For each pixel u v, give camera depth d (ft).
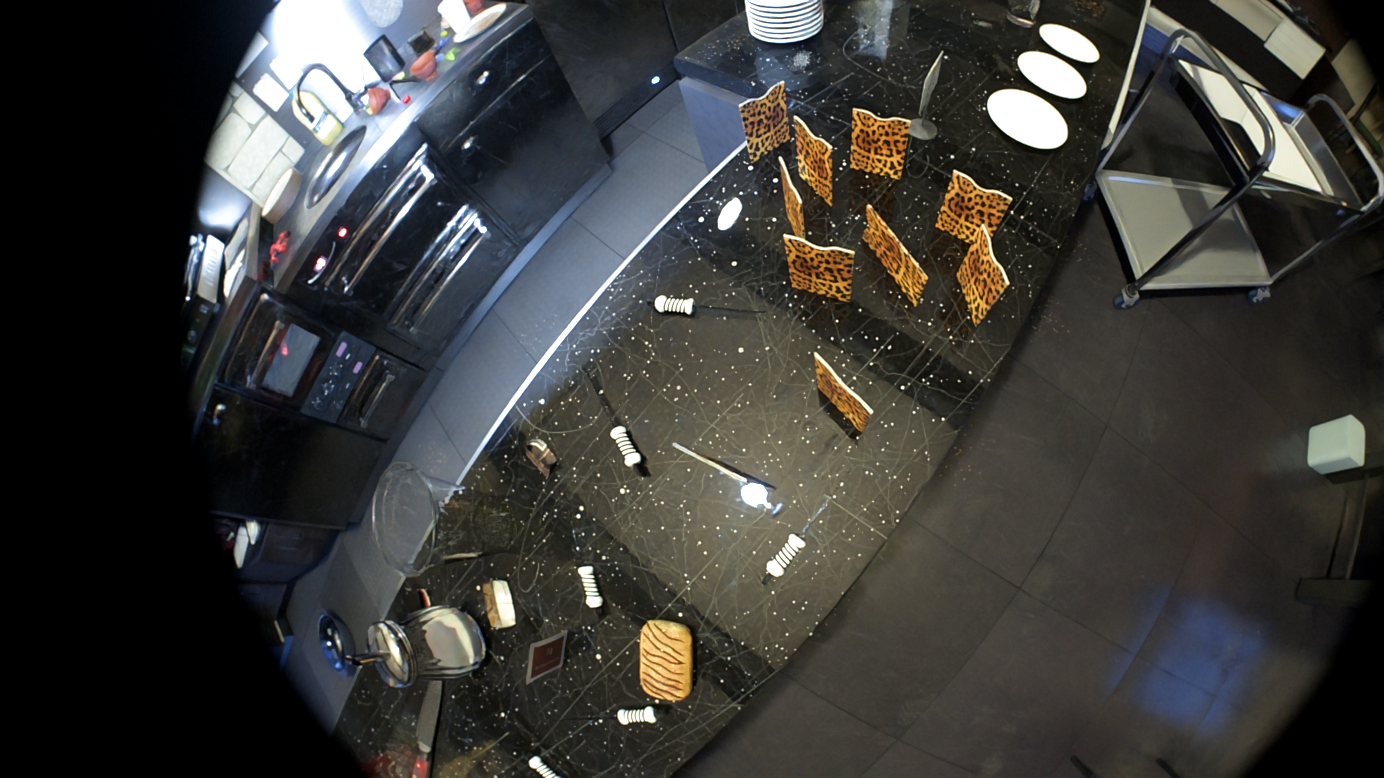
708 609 1.106
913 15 2.046
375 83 2.923
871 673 3.397
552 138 4.247
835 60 1.884
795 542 1.130
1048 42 1.880
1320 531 3.077
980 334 1.364
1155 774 2.340
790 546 1.130
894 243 1.301
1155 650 3.072
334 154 2.644
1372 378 3.713
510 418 1.333
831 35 1.973
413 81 2.702
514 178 4.112
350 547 3.764
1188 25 5.436
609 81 5.078
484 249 4.235
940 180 1.587
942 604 3.613
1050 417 4.195
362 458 3.597
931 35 1.962
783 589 1.123
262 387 2.046
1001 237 1.488
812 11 1.798
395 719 0.834
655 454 1.278
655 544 1.180
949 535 3.857
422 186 3.013
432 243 3.541
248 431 1.943
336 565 3.626
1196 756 2.290
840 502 1.208
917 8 2.079
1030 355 4.447
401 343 3.704
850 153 1.650
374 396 3.532
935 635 3.500
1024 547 3.743
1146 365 4.305
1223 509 3.551
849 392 1.034
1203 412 4.022
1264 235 4.909
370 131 2.531
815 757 3.046
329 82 2.368
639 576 1.144
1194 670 2.842
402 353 3.767
